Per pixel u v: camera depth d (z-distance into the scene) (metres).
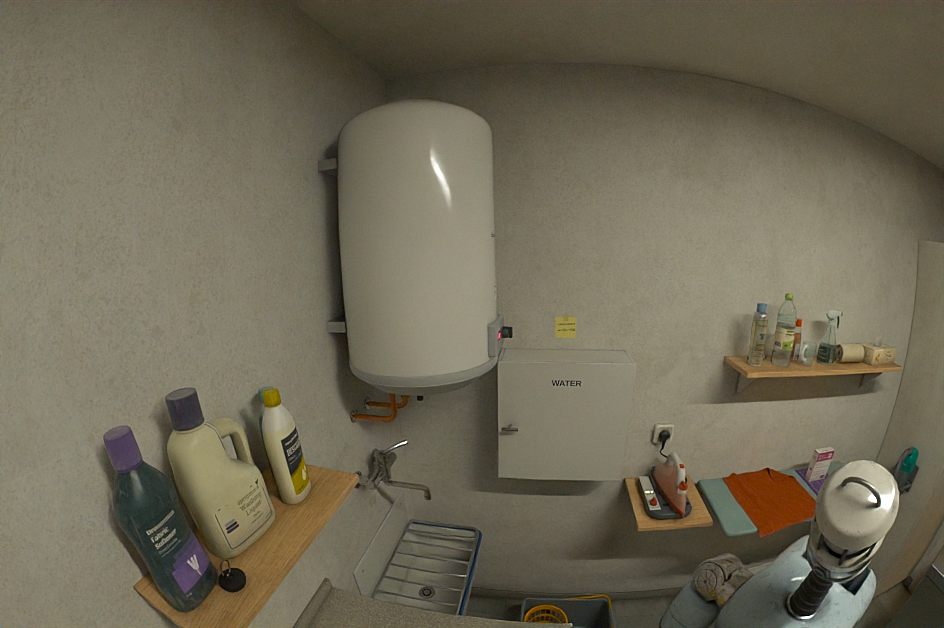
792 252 1.073
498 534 1.588
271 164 0.681
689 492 1.244
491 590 1.689
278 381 0.759
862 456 1.169
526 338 1.341
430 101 0.747
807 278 1.080
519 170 1.200
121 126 0.299
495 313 0.998
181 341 0.488
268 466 0.694
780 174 1.010
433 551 1.526
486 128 0.843
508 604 1.650
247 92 0.554
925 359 0.846
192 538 0.350
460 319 0.870
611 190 1.163
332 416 0.990
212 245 0.548
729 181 1.068
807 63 0.630
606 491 1.441
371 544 1.155
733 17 0.574
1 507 0.111
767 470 1.257
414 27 0.825
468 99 1.161
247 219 0.634
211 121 0.484
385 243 0.793
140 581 0.309
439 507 1.601
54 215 0.224
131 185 0.350
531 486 1.491
